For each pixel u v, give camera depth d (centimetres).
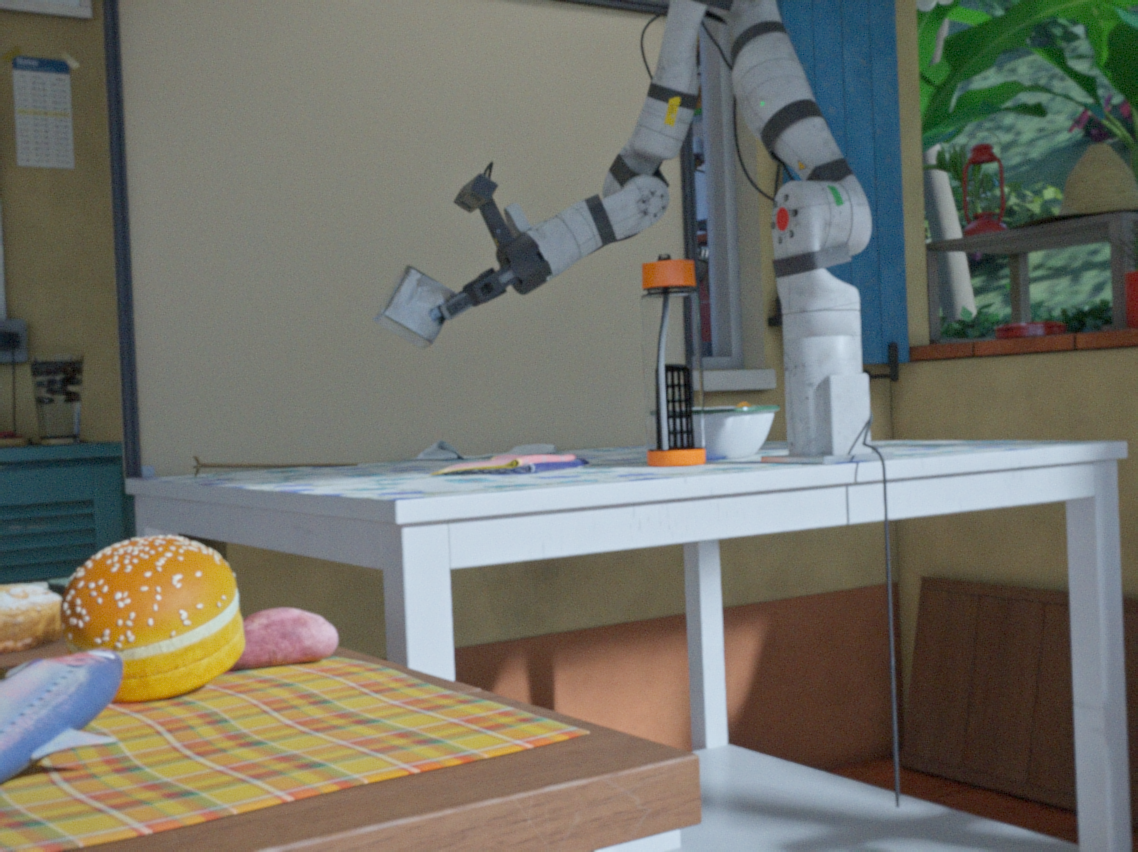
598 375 256.9
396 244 235.1
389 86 234.7
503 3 246.8
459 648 277.2
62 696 59.7
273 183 223.5
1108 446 187.7
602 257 257.7
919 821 212.4
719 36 325.8
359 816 50.1
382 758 57.9
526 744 59.2
